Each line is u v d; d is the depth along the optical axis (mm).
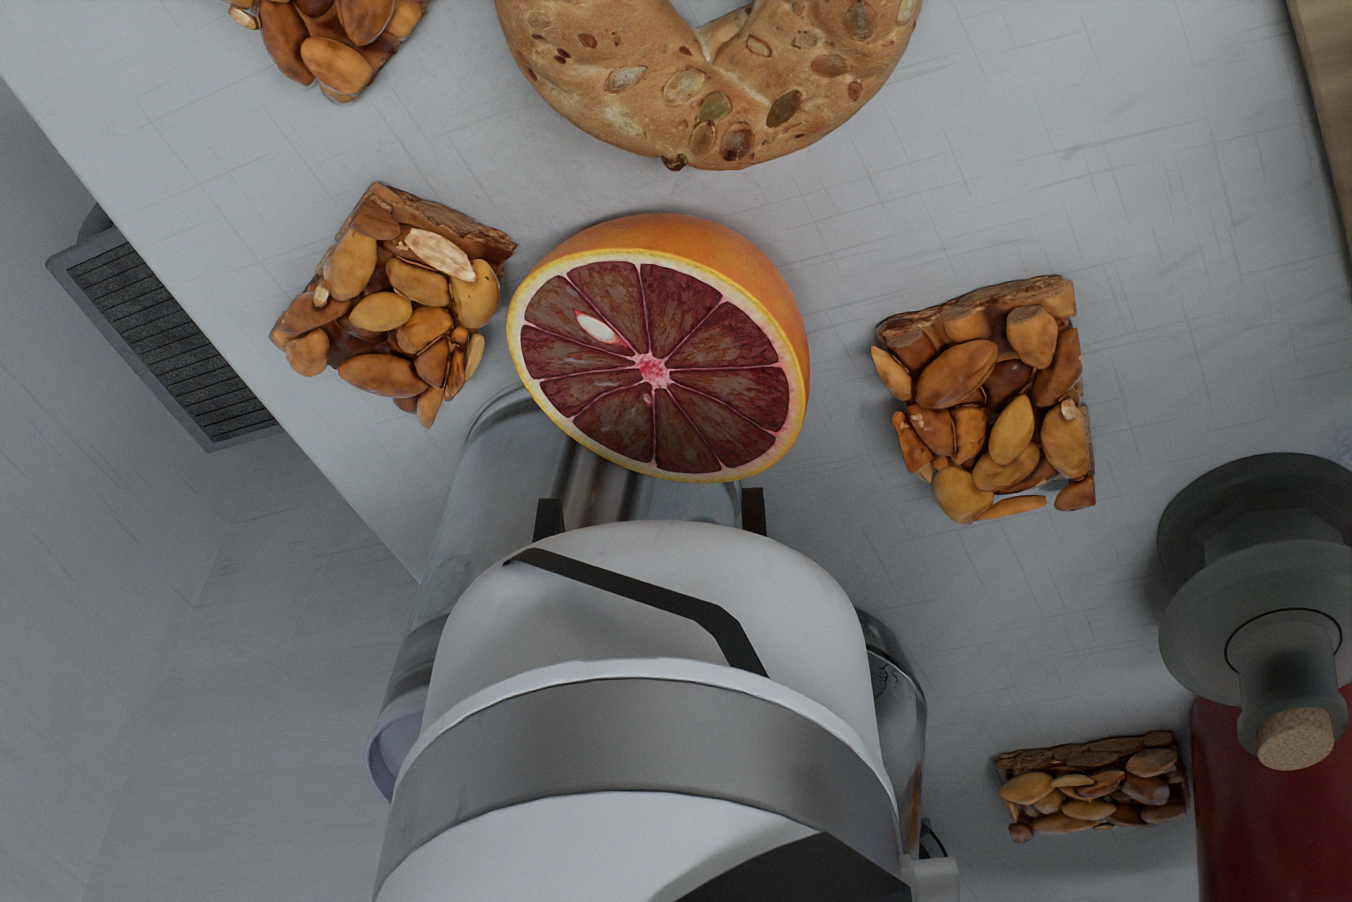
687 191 334
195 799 961
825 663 216
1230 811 403
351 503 441
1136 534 398
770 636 214
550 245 352
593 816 165
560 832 163
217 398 1060
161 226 366
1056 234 326
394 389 372
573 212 344
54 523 1007
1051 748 485
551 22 274
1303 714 332
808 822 172
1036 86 298
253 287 378
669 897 154
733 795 170
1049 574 416
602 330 321
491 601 228
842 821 177
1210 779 421
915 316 346
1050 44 289
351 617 1025
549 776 172
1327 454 362
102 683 1017
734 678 187
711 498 378
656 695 182
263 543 1147
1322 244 313
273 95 329
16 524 971
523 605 223
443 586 345
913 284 344
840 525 413
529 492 355
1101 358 352
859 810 182
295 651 1027
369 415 409
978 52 294
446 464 420
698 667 187
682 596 200
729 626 191
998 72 297
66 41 323
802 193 329
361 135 335
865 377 369
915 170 319
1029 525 401
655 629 211
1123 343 347
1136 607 422
